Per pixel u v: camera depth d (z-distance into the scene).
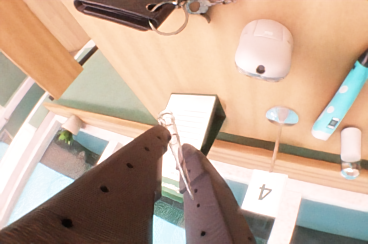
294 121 0.303
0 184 0.929
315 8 0.145
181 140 0.348
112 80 0.974
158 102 0.472
